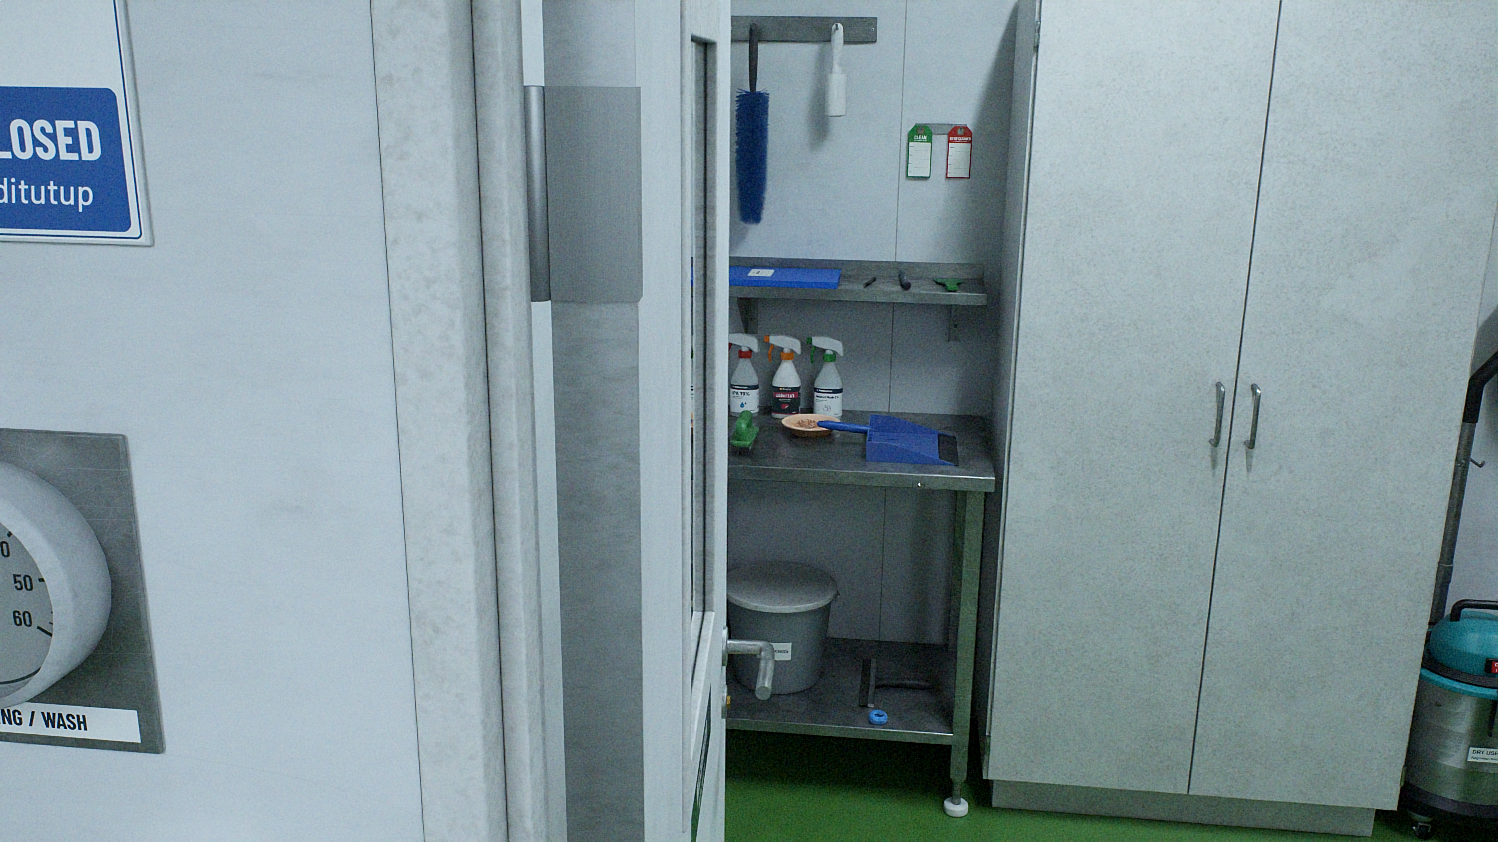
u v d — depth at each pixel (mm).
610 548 711
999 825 3080
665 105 799
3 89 563
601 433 693
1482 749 2929
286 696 632
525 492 625
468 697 615
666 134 809
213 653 631
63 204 574
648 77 706
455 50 542
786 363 3293
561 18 636
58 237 579
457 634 606
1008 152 3177
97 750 655
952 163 3235
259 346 584
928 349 3379
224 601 622
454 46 540
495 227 581
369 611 614
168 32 551
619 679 732
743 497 3555
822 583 3293
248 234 571
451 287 561
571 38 639
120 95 557
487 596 617
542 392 2070
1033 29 2645
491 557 621
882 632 3610
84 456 606
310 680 628
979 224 3277
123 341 592
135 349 592
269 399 591
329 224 565
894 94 3218
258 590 618
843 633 3626
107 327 591
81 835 670
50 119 564
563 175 654
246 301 579
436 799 632
